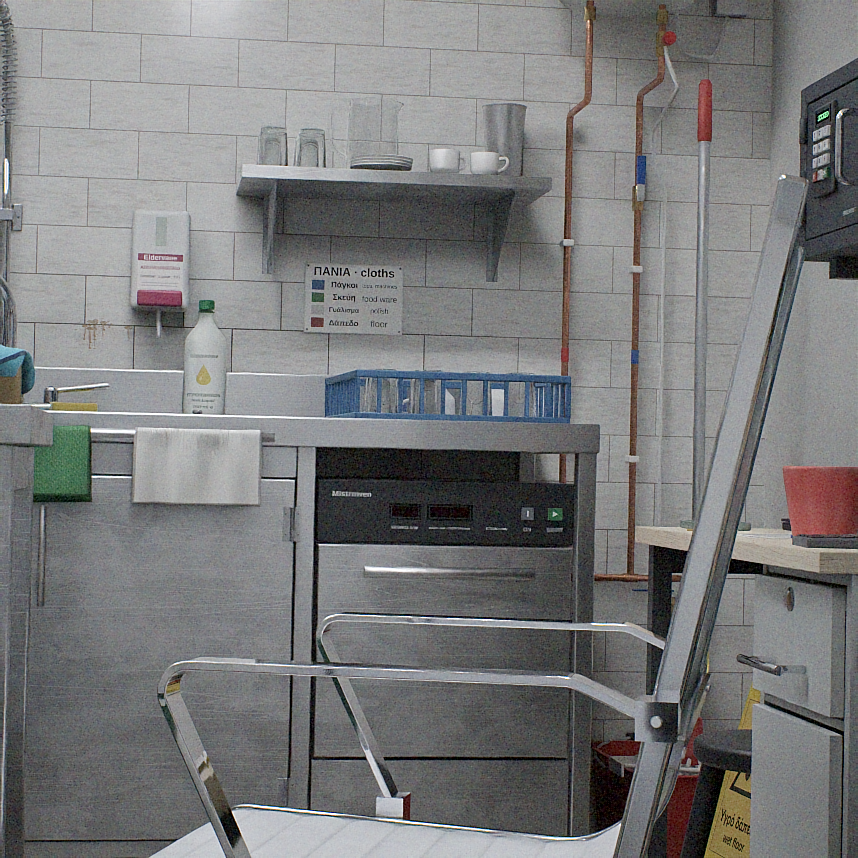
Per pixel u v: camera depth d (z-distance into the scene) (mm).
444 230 4118
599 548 4152
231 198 4058
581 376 4153
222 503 3341
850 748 2216
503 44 4141
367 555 3462
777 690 2420
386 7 4108
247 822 2088
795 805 2343
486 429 3462
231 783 3395
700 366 3779
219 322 4050
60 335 4006
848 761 2216
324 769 3450
